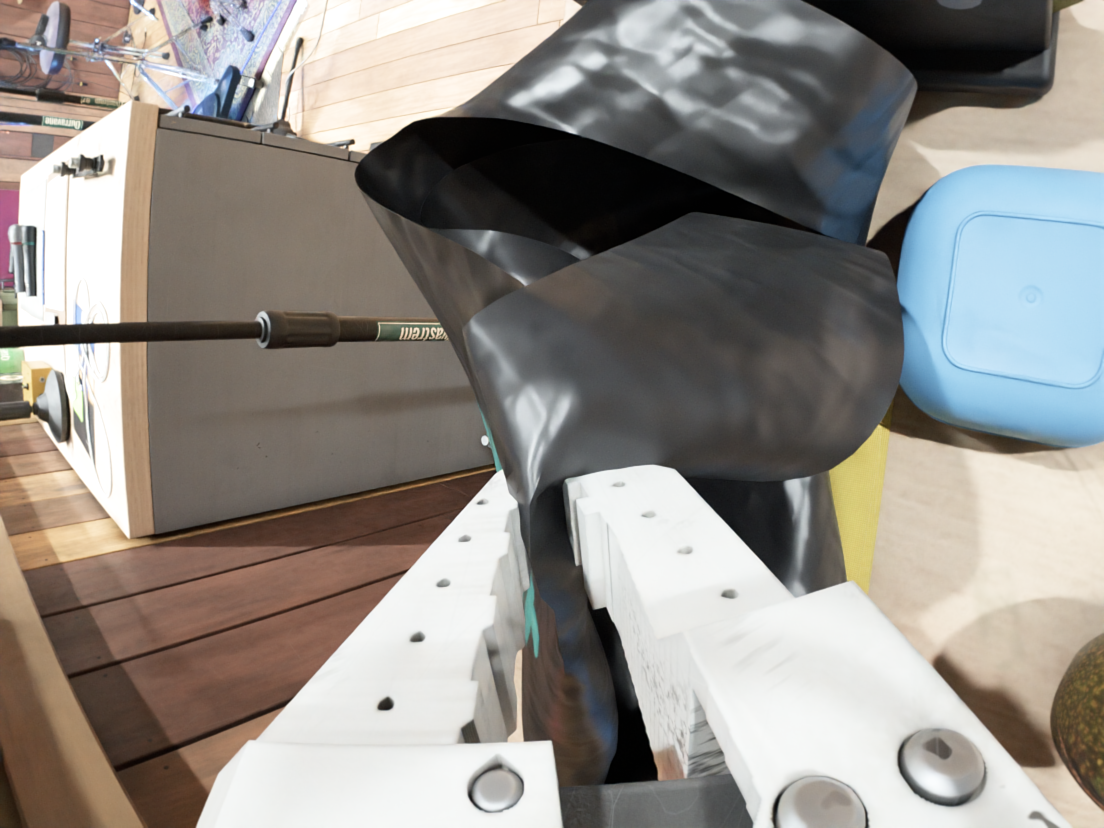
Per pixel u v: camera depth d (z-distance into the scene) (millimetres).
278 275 923
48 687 458
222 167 813
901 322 124
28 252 1166
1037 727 211
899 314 127
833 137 166
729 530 80
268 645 663
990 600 222
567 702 132
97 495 933
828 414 105
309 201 931
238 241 860
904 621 246
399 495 1177
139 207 740
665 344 99
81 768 385
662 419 98
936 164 219
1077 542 200
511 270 195
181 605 709
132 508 821
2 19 2711
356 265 1025
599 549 93
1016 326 175
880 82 158
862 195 187
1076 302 162
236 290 876
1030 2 148
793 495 220
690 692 52
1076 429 170
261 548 889
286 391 979
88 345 858
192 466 882
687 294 110
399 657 67
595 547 92
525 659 172
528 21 1327
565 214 254
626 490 94
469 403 1307
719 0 159
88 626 628
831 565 218
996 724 222
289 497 1025
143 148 723
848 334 115
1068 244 161
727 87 166
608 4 175
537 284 107
